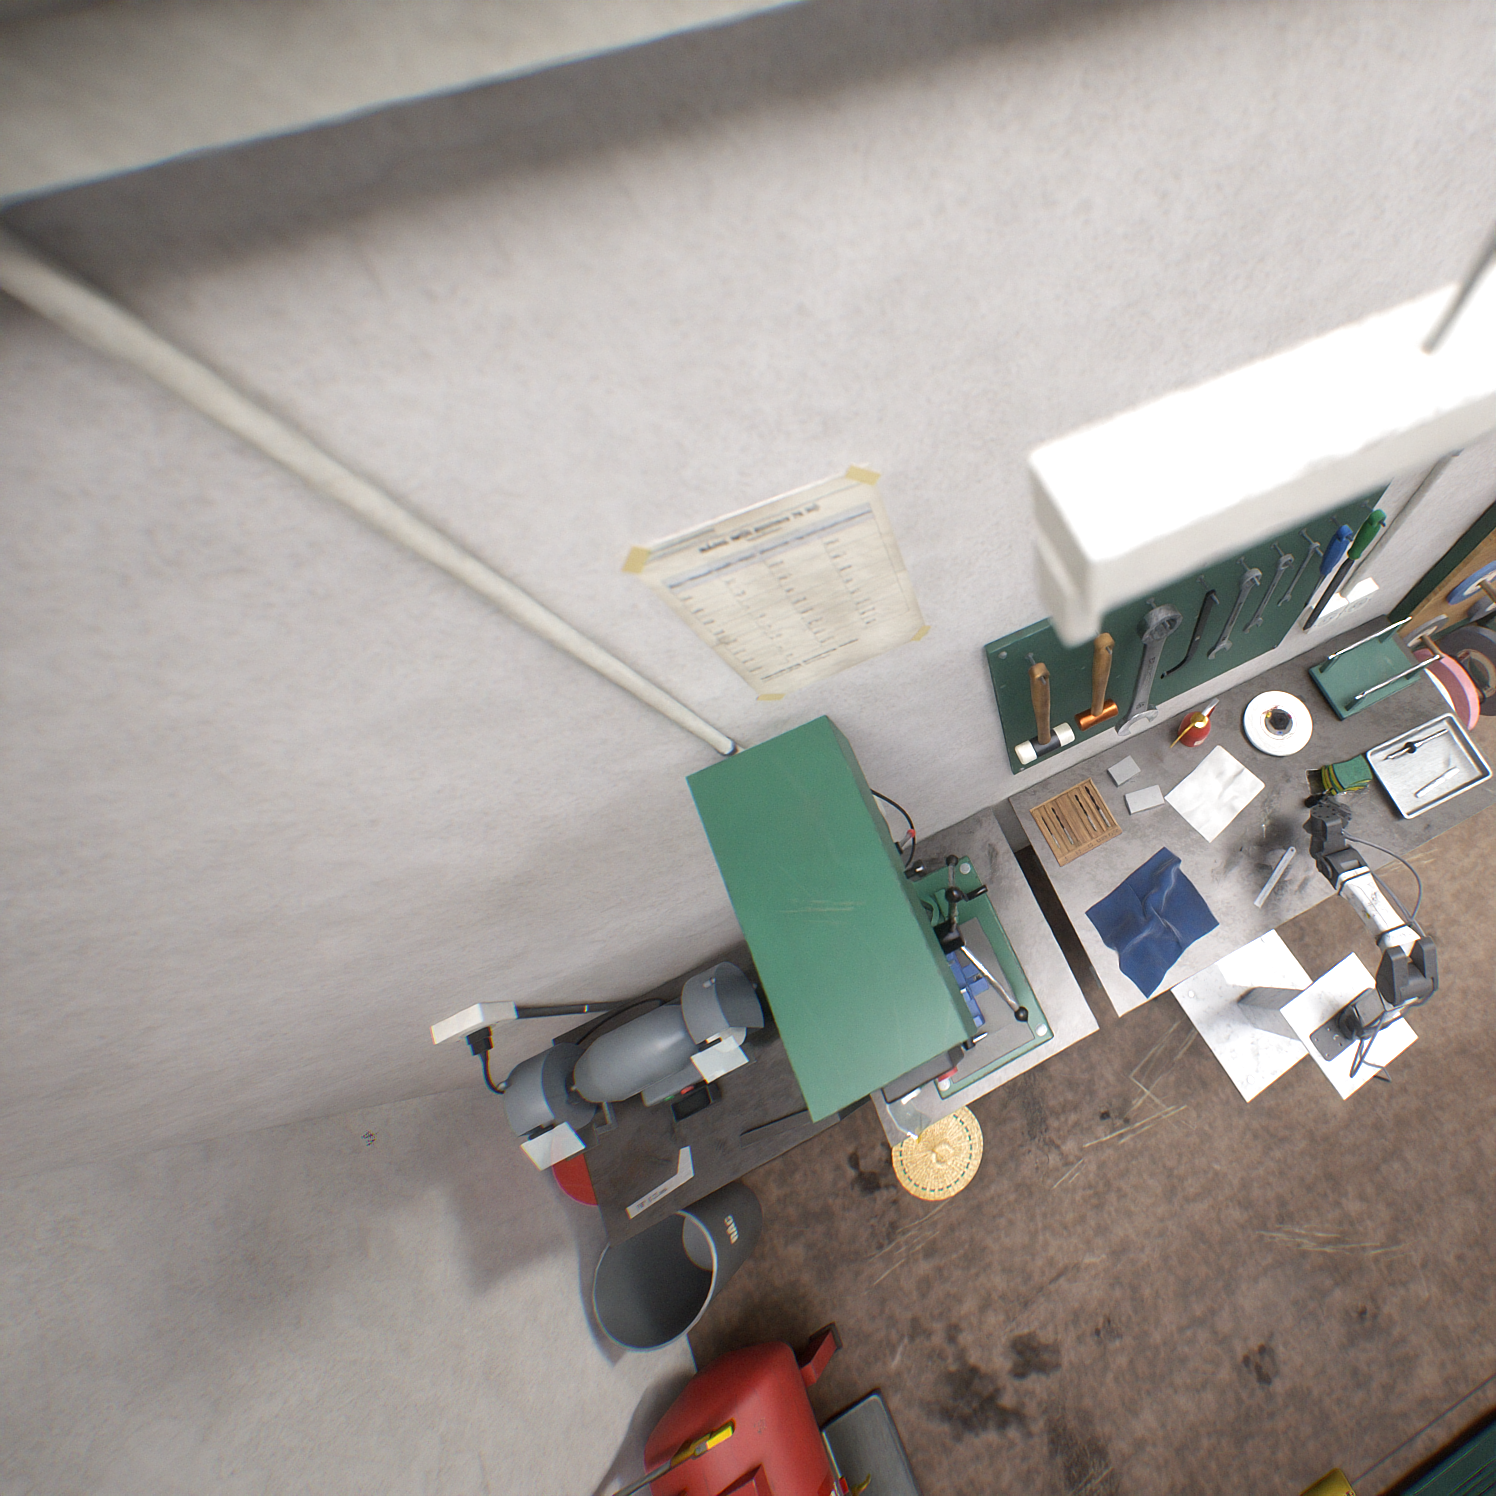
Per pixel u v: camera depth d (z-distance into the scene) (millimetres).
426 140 294
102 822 515
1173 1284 2089
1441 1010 2365
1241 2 398
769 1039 1484
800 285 418
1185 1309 2071
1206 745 1783
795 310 430
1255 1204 2163
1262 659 1752
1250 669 1783
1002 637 951
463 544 460
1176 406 244
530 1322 1573
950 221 428
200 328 311
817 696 854
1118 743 1800
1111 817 1701
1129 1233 2126
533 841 833
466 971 1076
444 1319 1402
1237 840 1709
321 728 536
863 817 808
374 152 289
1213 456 238
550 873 925
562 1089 1273
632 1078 1273
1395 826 1735
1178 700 1709
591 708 669
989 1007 1343
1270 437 242
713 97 325
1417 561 1641
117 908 600
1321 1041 1582
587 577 531
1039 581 290
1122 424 241
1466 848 2546
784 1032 734
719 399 457
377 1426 1217
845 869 789
